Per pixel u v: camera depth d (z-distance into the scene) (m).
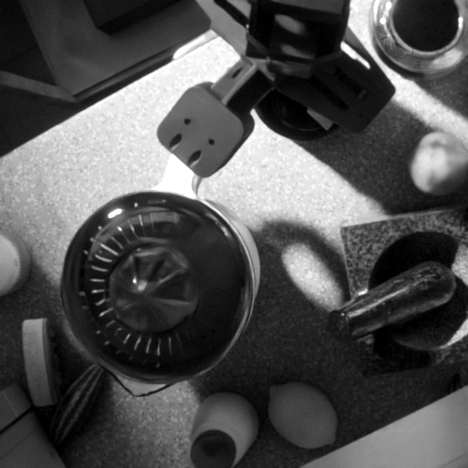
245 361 0.897
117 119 0.892
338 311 0.758
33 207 0.906
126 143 0.893
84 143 0.897
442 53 0.734
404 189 0.870
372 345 0.806
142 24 1.643
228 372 0.900
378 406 0.888
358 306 0.761
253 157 0.882
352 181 0.875
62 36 1.659
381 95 0.623
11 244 0.872
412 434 0.411
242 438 0.824
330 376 0.890
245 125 0.588
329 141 0.874
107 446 0.917
